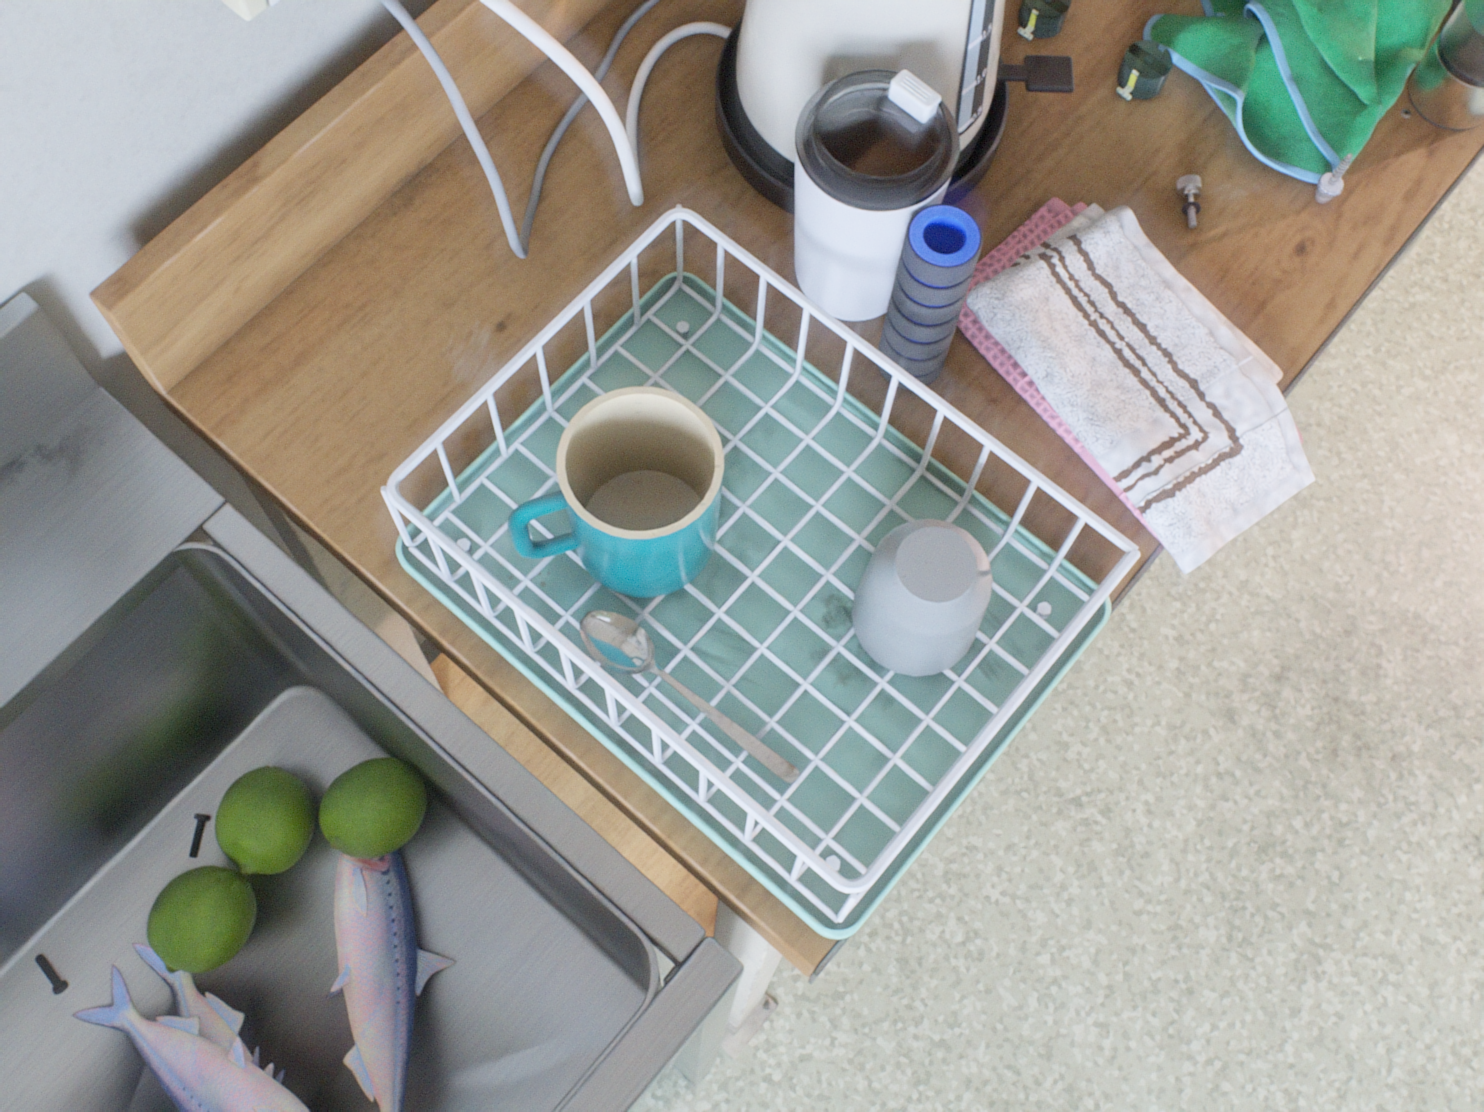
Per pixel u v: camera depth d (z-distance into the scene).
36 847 0.918
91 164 0.762
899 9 0.765
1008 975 1.574
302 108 0.865
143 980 0.982
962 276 0.756
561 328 0.877
